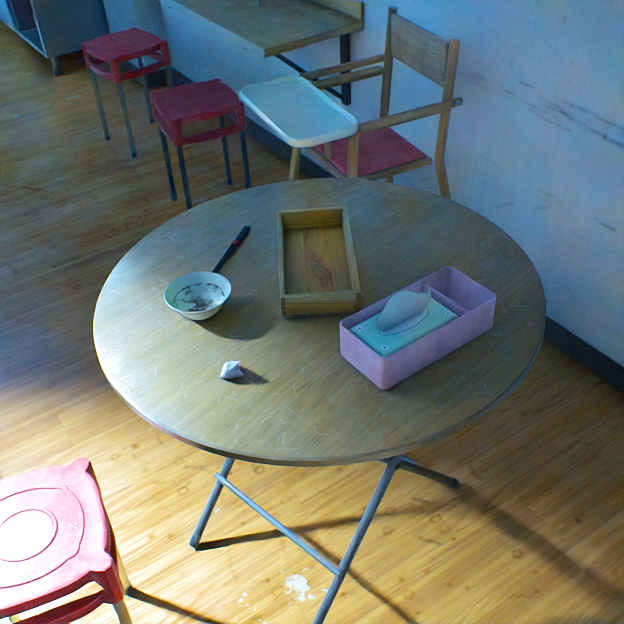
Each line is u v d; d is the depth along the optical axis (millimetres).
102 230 3147
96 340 1451
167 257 1650
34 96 4239
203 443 1242
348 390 1315
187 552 1956
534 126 2192
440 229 1680
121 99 3441
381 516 2010
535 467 2107
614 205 2064
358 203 1780
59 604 1862
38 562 1408
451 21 2305
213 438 1247
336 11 2734
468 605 1806
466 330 1364
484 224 1686
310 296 1437
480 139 2401
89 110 4060
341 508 2035
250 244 1672
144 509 2065
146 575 1911
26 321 2713
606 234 2126
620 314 2199
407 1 2433
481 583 1848
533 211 2330
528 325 1421
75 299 2797
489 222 1691
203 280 1520
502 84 2232
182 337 1445
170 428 1270
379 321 1303
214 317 1486
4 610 1340
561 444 2164
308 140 2027
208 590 1870
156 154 3638
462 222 1696
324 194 1818
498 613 1787
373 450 1211
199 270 1608
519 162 2298
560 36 1996
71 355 2561
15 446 2262
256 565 1917
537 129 2187
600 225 2132
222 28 2669
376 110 2801
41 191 3421
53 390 2437
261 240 1682
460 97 2181
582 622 1760
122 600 1474
